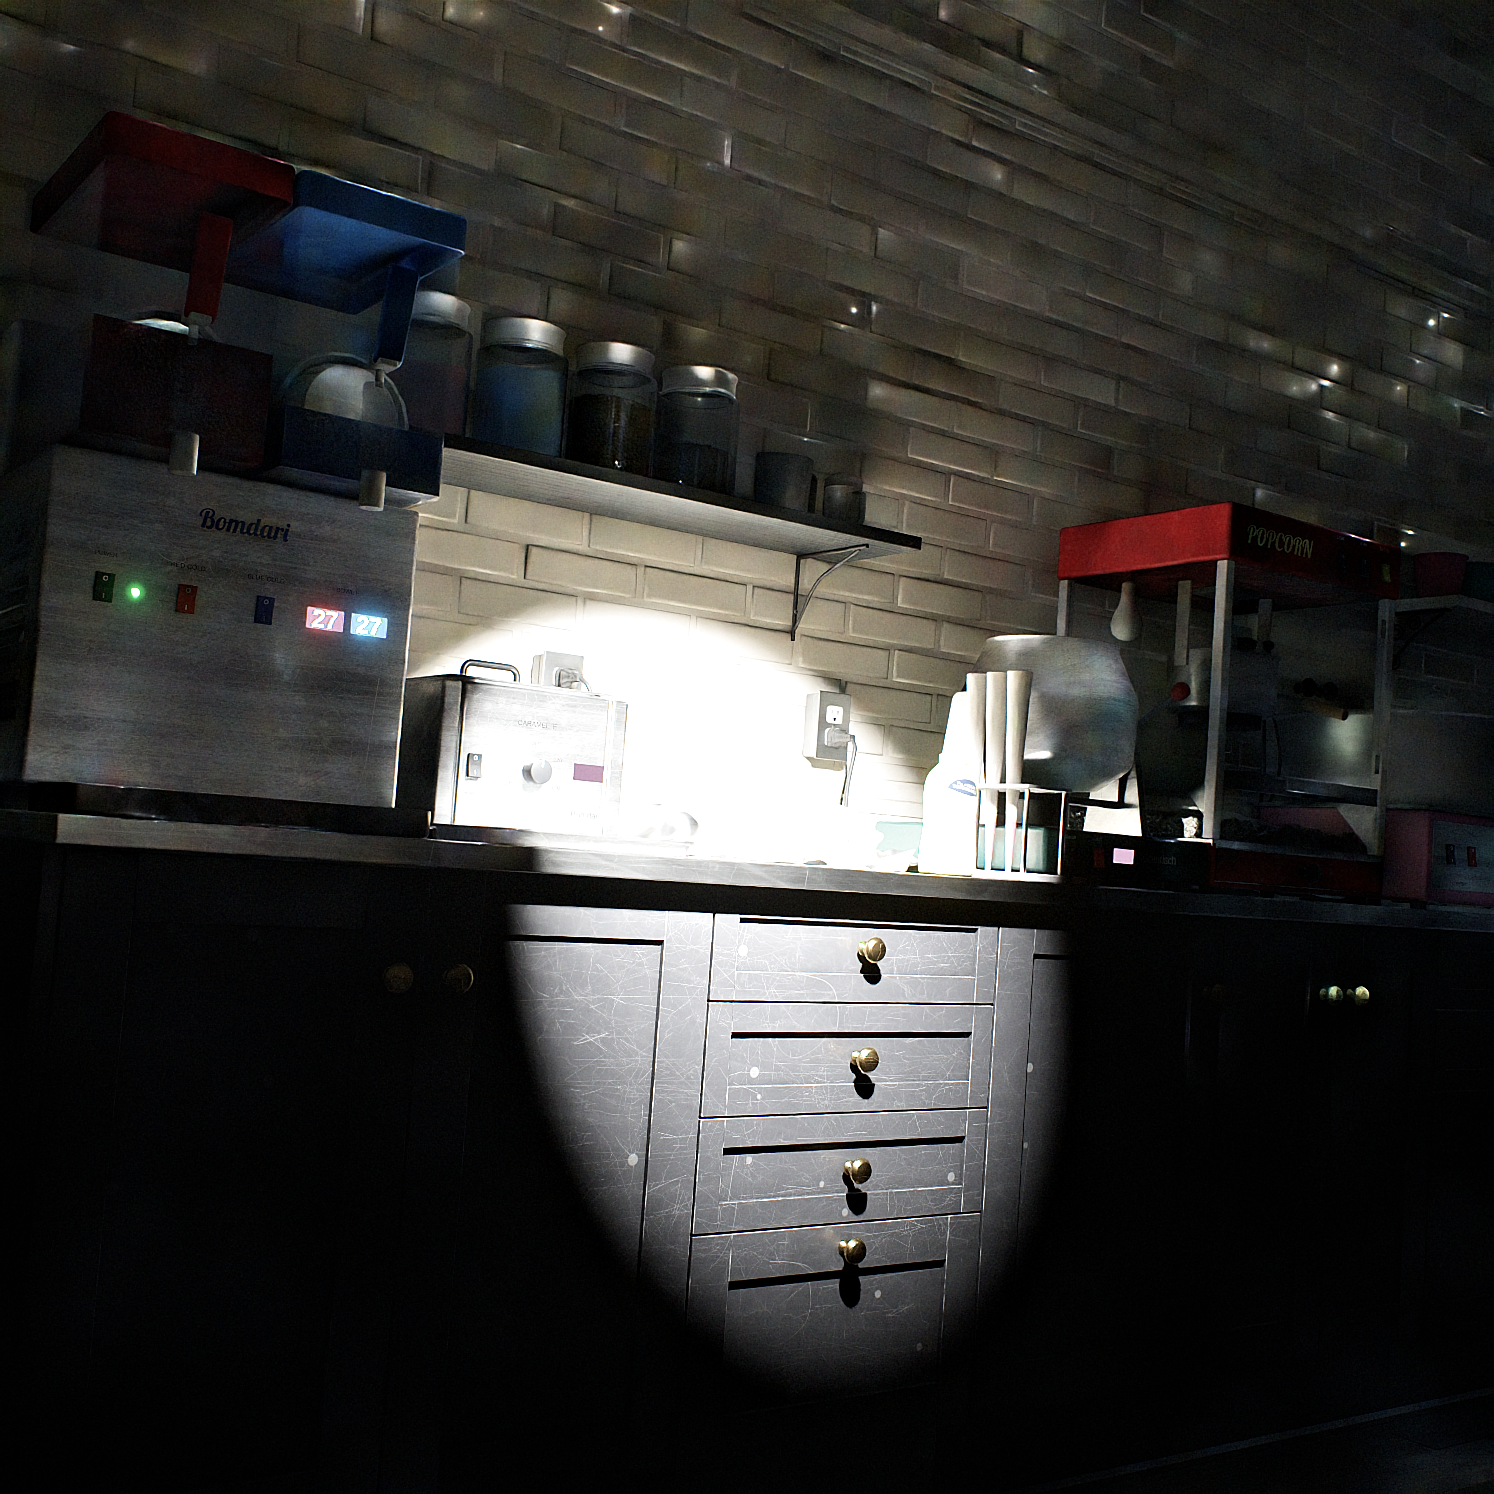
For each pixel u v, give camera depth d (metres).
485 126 2.598
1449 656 4.057
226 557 1.950
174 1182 1.764
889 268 3.062
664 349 2.777
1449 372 4.064
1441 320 4.048
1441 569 3.801
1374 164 3.910
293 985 1.840
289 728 1.990
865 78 3.030
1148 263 3.454
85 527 1.860
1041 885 2.428
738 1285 2.173
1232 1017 2.727
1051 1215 2.498
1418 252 3.998
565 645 2.662
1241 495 3.613
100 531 1.869
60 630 1.844
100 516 1.869
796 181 2.937
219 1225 1.791
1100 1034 2.563
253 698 1.966
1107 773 2.780
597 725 2.225
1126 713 2.779
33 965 1.680
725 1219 2.154
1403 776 3.222
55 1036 1.691
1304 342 3.752
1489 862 3.252
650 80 2.767
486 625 2.588
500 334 2.450
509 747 2.150
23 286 2.210
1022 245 3.251
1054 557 3.288
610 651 2.709
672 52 2.793
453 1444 1.942
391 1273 1.893
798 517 2.652
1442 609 3.767
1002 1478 2.512
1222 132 3.595
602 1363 2.056
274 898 1.822
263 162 1.899
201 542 1.933
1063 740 2.727
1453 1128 3.091
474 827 1.956
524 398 2.434
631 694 2.731
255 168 1.894
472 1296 1.958
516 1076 1.995
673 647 2.783
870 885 2.246
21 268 2.205
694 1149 2.128
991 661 2.815
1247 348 3.631
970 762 2.614
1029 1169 2.473
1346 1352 2.887
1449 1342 3.173
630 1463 2.068
